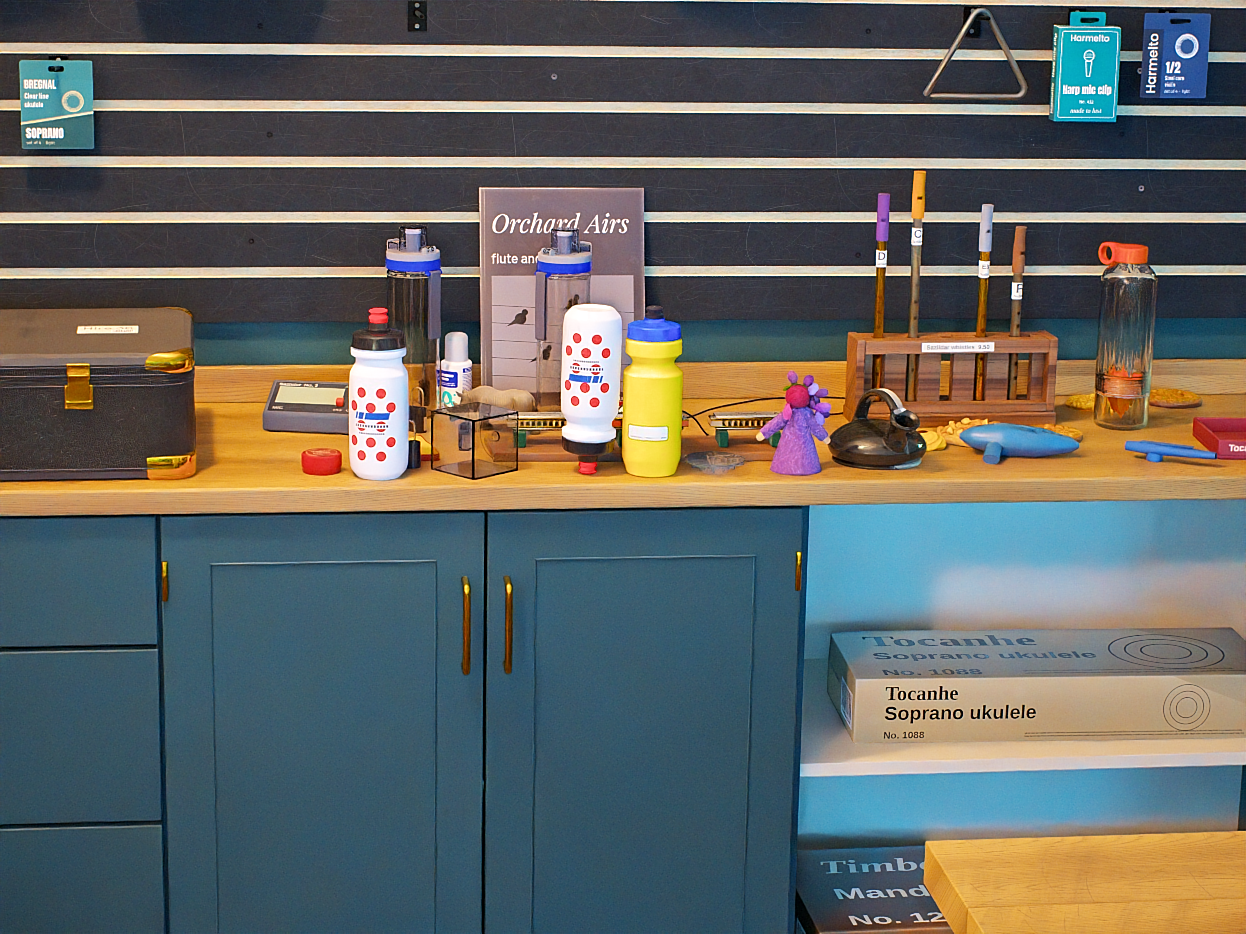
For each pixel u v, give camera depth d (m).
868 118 3.826
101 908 3.440
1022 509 3.984
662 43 3.765
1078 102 3.786
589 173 3.795
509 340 3.785
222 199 3.740
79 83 3.630
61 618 3.347
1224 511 4.024
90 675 3.368
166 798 3.438
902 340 3.701
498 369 3.785
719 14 3.766
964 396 3.750
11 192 3.703
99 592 3.345
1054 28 3.781
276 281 3.776
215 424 3.660
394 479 3.382
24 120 3.633
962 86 3.831
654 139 3.795
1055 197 3.886
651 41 3.763
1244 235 3.934
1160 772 4.110
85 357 3.308
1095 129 3.870
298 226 3.762
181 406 3.347
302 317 3.792
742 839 3.526
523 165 3.795
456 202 3.781
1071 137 3.868
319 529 3.361
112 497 3.307
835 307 3.883
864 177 3.845
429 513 3.375
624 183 3.804
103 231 3.730
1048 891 2.284
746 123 3.806
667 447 3.403
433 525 3.377
